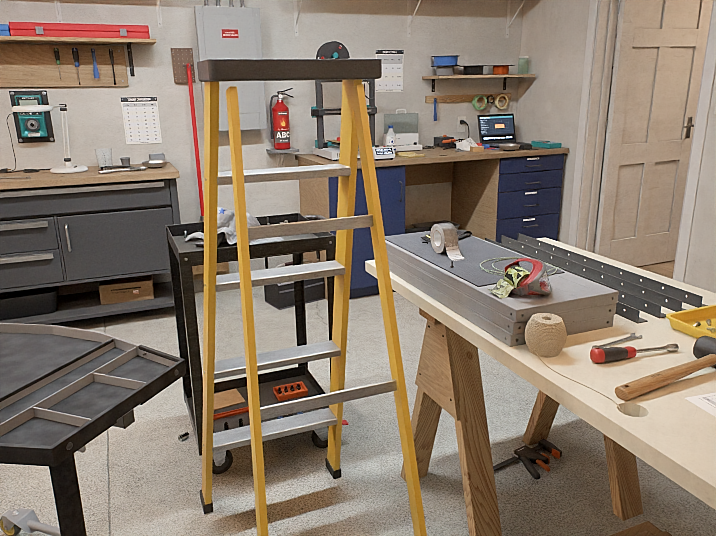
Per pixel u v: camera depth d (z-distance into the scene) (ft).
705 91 10.784
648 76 13.660
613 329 4.894
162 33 12.169
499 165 13.553
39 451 3.572
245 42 12.382
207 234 4.978
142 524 6.538
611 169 13.859
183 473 7.370
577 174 13.910
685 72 14.079
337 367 6.351
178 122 12.704
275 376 8.663
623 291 5.426
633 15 12.999
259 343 11.011
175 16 12.179
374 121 13.314
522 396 9.007
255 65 4.074
